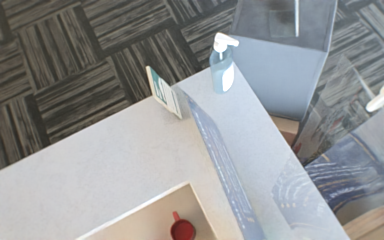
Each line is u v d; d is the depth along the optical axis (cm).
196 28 278.8
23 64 280.5
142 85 263.5
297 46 113.5
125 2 295.3
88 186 110.7
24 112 263.8
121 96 261.6
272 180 106.2
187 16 284.1
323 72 254.2
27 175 113.9
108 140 116.0
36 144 252.9
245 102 116.8
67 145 116.6
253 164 108.6
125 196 108.4
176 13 286.2
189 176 109.0
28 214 109.0
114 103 259.9
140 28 283.7
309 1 119.7
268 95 136.5
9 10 303.4
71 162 114.2
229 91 118.9
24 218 108.6
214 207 104.7
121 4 294.9
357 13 270.7
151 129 116.1
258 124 113.4
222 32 275.2
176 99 117.9
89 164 113.4
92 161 113.7
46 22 294.7
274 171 107.2
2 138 257.1
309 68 119.3
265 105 141.9
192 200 133.8
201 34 276.2
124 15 290.2
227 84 113.4
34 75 275.6
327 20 116.2
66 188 111.0
